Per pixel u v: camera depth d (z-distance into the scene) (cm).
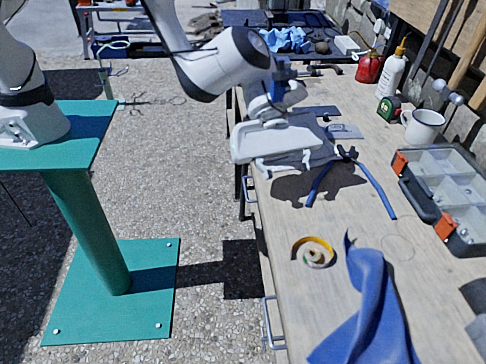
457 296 57.5
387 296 53.8
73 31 391.6
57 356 127.0
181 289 149.3
